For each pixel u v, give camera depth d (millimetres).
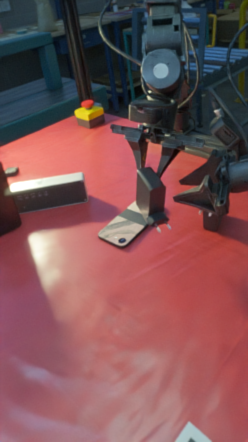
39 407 449
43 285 623
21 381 480
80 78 1264
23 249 709
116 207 803
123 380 469
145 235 712
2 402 458
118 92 3749
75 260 669
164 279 610
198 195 571
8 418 441
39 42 1556
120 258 663
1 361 507
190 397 443
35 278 639
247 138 492
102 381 470
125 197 834
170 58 560
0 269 667
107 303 578
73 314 565
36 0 2790
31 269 659
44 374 485
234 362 476
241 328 518
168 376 468
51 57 1617
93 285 613
